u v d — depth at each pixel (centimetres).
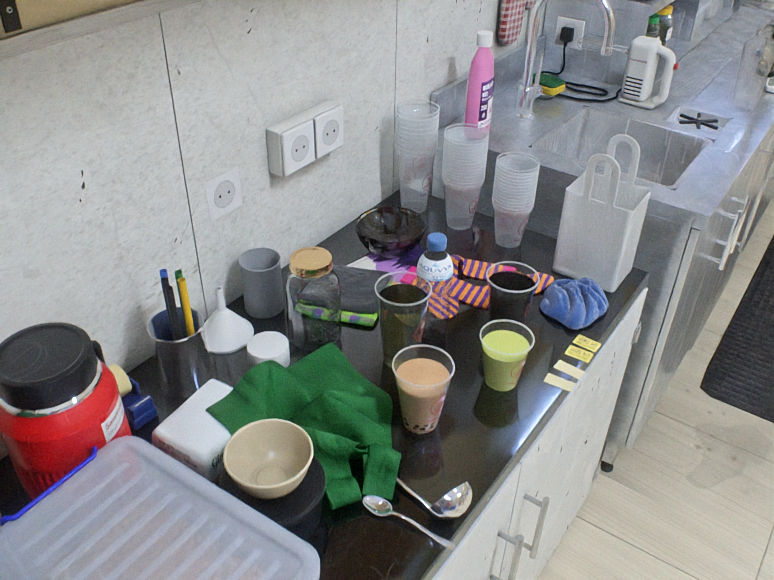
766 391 228.8
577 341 133.0
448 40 173.5
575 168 165.6
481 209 182.9
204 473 102.7
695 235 152.7
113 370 113.7
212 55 115.3
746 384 231.4
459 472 108.2
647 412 191.6
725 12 279.0
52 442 87.4
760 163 215.8
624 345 154.3
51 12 91.8
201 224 127.0
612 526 188.2
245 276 132.5
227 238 133.9
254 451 99.2
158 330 119.4
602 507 193.1
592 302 137.4
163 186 116.7
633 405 183.8
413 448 111.9
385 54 154.3
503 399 120.7
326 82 141.4
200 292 133.0
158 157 113.7
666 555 181.0
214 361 127.4
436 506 97.5
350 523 100.6
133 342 123.4
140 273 119.2
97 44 97.7
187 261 127.4
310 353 129.5
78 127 99.9
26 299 102.8
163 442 104.5
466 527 102.0
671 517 190.4
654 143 189.0
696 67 224.8
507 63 200.3
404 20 155.5
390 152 170.0
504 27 189.1
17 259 99.3
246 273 131.8
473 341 132.8
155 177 114.6
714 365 238.7
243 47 120.1
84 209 105.7
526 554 147.6
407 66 162.9
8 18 87.1
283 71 130.2
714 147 176.4
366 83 152.4
